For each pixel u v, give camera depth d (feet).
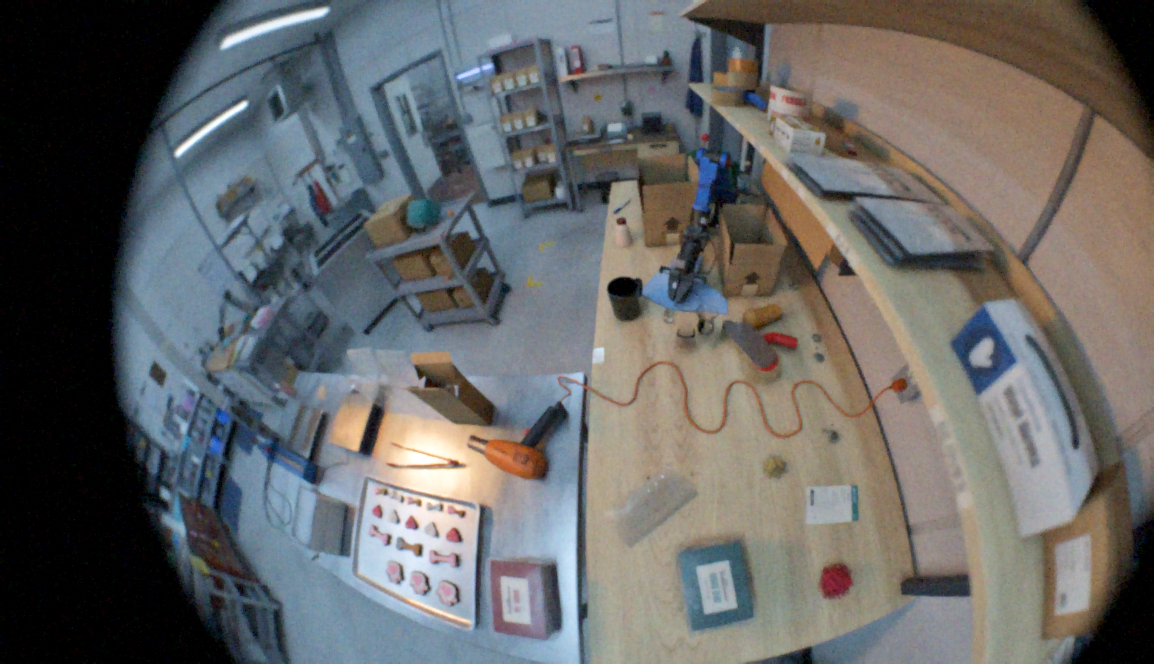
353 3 2.612
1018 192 0.713
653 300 3.167
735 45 5.012
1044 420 0.295
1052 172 0.445
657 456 2.176
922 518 1.437
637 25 6.471
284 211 7.665
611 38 6.774
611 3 5.810
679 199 3.252
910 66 1.137
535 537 1.781
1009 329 0.467
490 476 2.070
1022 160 0.616
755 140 1.740
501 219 10.361
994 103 0.642
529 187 9.469
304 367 5.132
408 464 2.003
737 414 2.349
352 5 2.679
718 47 5.632
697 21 2.845
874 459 1.953
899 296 0.810
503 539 1.752
